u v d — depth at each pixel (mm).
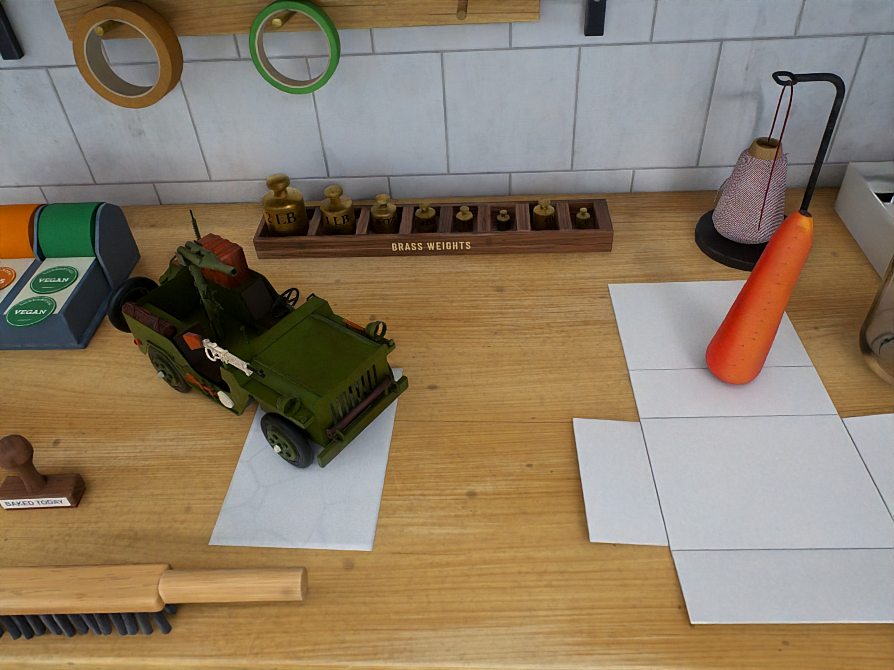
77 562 558
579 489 583
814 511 553
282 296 633
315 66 830
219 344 688
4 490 589
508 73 827
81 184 948
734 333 618
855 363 672
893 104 833
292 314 632
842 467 582
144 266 853
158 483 611
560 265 810
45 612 489
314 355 591
